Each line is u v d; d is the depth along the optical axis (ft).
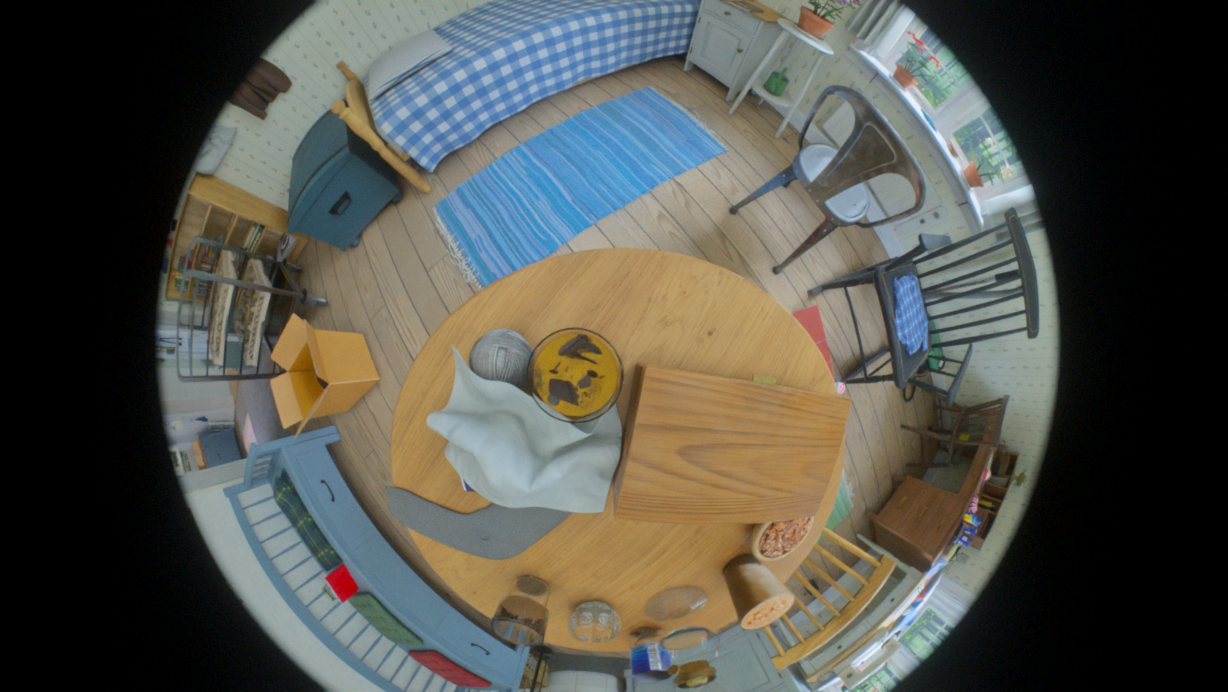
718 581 1.126
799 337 1.175
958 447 2.065
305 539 1.824
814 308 2.772
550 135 3.705
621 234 3.656
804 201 3.691
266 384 3.569
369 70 1.738
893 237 3.308
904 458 3.505
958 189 1.238
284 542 1.516
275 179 2.060
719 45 2.664
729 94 3.570
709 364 1.171
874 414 3.553
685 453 0.866
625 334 1.176
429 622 2.262
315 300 3.238
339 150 1.999
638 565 1.134
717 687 1.909
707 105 3.758
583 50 2.645
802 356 1.171
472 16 2.097
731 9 1.742
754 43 2.160
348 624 1.403
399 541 3.471
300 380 2.688
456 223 3.651
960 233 1.646
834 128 2.863
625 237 3.654
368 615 1.739
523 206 3.655
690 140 3.701
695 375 0.875
